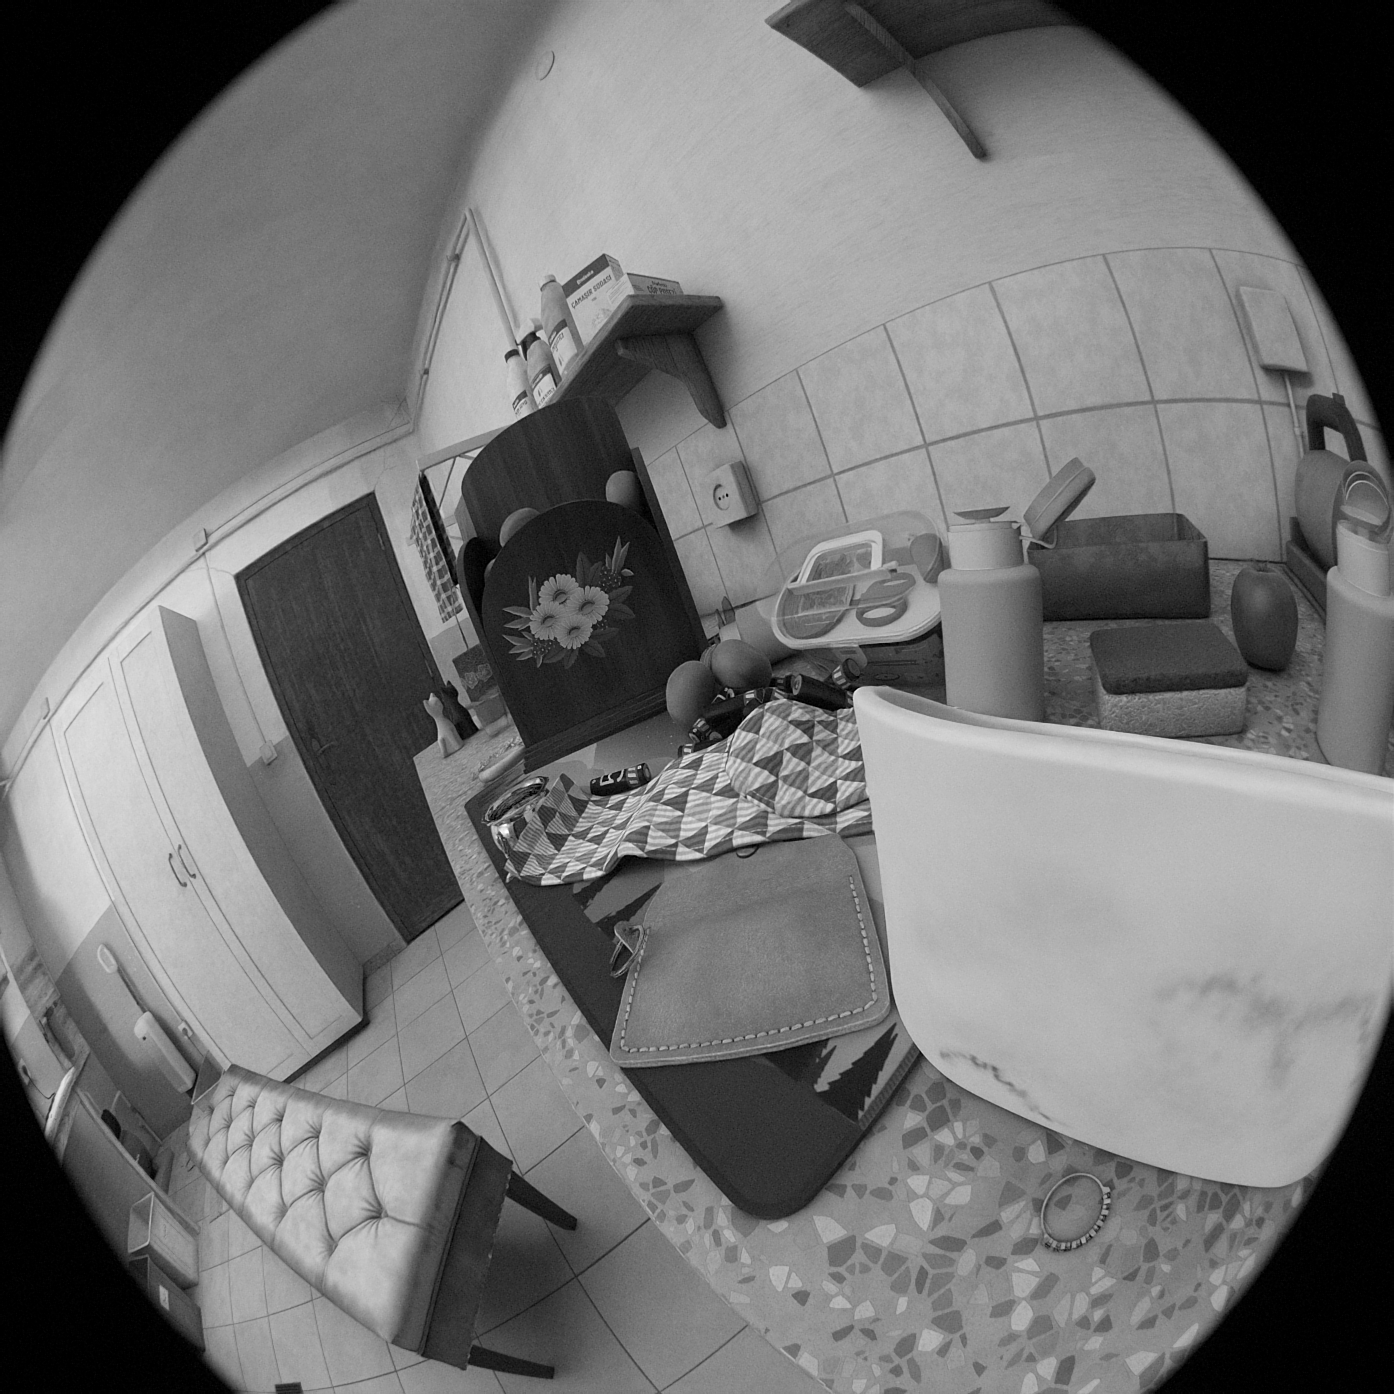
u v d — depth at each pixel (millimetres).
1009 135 156
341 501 1789
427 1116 632
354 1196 446
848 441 545
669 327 574
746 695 345
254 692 1594
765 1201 92
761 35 199
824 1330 56
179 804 1054
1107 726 173
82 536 480
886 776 88
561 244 691
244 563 1486
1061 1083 65
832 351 488
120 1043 724
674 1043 148
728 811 246
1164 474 257
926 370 417
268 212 356
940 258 325
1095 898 51
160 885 958
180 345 455
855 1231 78
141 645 887
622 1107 139
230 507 1378
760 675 382
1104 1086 55
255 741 1610
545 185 609
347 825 1960
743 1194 96
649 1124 130
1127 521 282
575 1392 354
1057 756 52
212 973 1101
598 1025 172
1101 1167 54
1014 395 355
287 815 1729
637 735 461
